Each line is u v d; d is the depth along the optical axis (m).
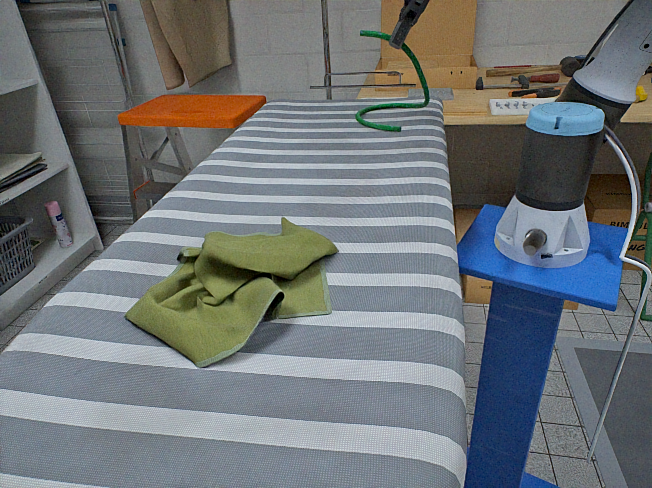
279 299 0.410
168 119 1.594
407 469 0.286
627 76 0.653
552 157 0.621
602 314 1.755
